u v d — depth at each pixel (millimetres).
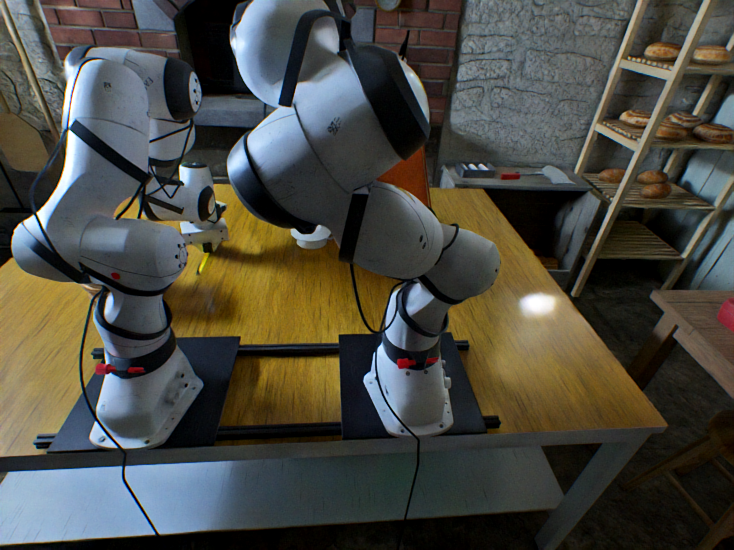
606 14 2013
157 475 1215
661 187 2171
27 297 1088
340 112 353
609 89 2163
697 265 2421
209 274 1219
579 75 2166
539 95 2218
